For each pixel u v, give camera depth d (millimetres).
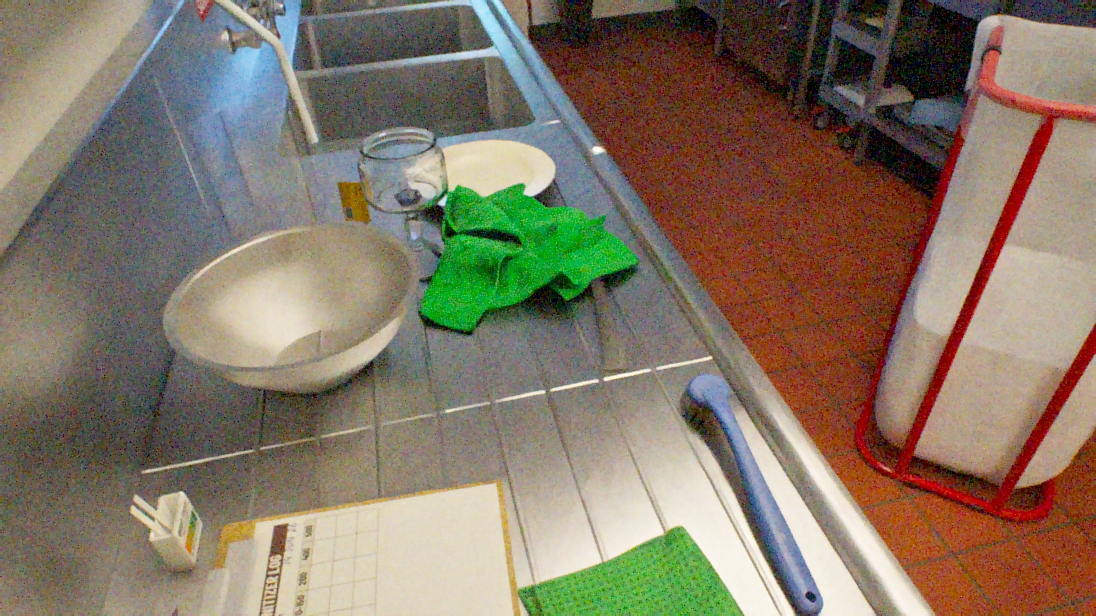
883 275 2373
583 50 4321
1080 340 1318
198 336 730
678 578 555
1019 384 1435
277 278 826
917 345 1516
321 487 653
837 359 2058
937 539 1580
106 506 603
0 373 492
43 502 515
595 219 933
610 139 3300
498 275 857
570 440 686
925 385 1549
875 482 1708
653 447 675
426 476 658
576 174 1125
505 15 1770
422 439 694
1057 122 1127
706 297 823
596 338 805
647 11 4566
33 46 729
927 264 1458
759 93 3671
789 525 601
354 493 646
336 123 1614
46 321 562
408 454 680
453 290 864
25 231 558
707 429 690
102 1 932
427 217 1036
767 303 2277
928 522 1616
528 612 547
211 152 1123
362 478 659
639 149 3204
